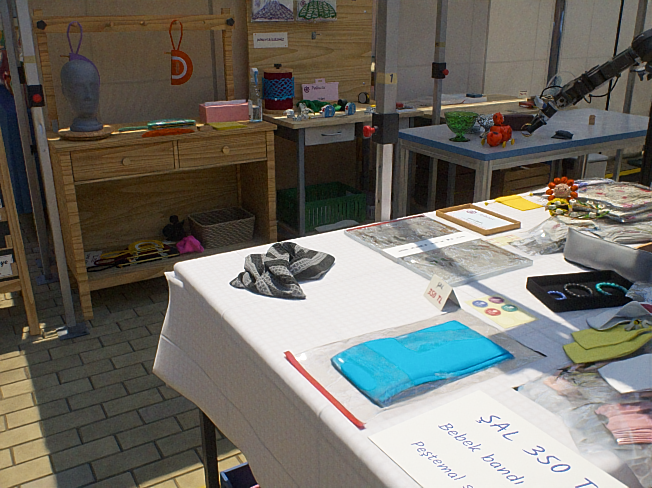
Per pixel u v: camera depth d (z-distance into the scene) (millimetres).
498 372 1013
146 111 3225
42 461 1924
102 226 3107
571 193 1703
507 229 1656
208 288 1316
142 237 3231
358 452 843
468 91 4303
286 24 3368
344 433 874
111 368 2426
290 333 1134
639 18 3993
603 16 4745
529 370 1019
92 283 2767
